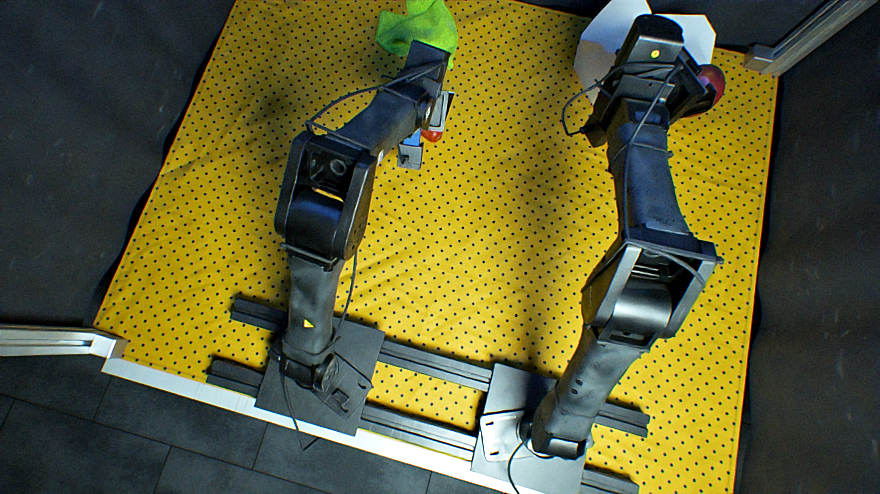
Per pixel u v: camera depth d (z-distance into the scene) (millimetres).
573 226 849
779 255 790
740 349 798
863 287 624
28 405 1478
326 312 538
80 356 1514
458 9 959
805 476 635
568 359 793
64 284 749
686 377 786
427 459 758
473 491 1421
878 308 599
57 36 619
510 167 876
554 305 815
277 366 745
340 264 498
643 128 502
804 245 742
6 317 660
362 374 740
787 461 673
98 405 1478
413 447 763
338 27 948
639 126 475
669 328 433
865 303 619
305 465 1438
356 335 757
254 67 926
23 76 581
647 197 439
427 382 784
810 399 657
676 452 759
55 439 1454
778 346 739
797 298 735
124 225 838
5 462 1438
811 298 708
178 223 849
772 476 689
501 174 873
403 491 1421
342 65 927
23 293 678
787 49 855
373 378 785
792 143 845
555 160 880
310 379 606
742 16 865
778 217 831
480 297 818
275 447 1450
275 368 744
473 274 828
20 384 1493
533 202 860
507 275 827
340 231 443
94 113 700
